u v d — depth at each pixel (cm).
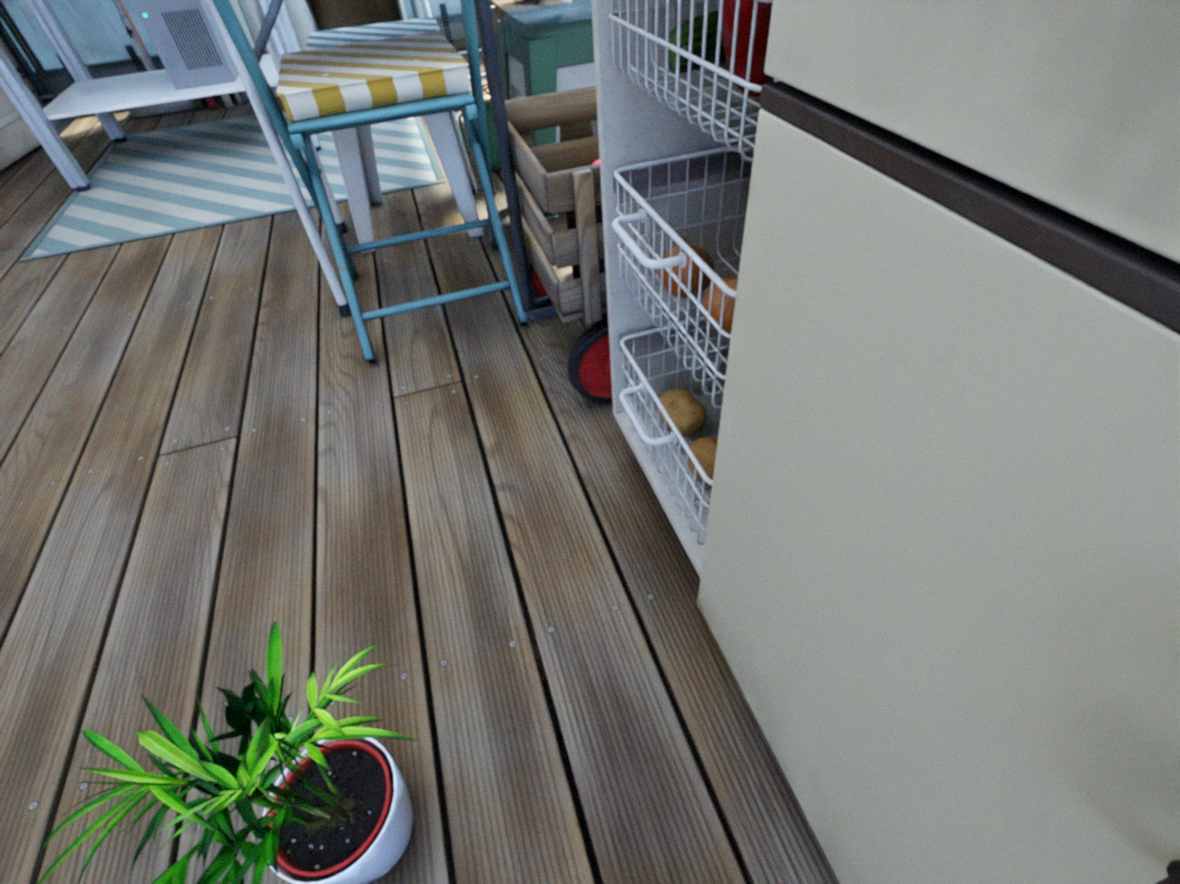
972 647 27.8
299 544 94.5
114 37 285.6
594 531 92.5
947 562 27.9
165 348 137.0
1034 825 27.0
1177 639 18.8
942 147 22.2
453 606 84.9
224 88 210.3
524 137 112.0
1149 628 19.5
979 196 21.2
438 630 82.4
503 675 77.3
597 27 57.7
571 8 141.4
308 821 56.3
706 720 71.7
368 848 56.5
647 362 89.2
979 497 25.0
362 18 304.5
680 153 68.9
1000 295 21.5
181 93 209.2
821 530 38.4
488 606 84.5
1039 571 23.1
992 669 26.9
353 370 126.4
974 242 22.0
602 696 74.5
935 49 21.4
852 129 26.3
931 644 30.7
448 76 104.1
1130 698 20.8
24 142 244.8
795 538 42.2
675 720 71.9
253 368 129.3
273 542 95.1
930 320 25.0
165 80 224.8
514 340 130.4
